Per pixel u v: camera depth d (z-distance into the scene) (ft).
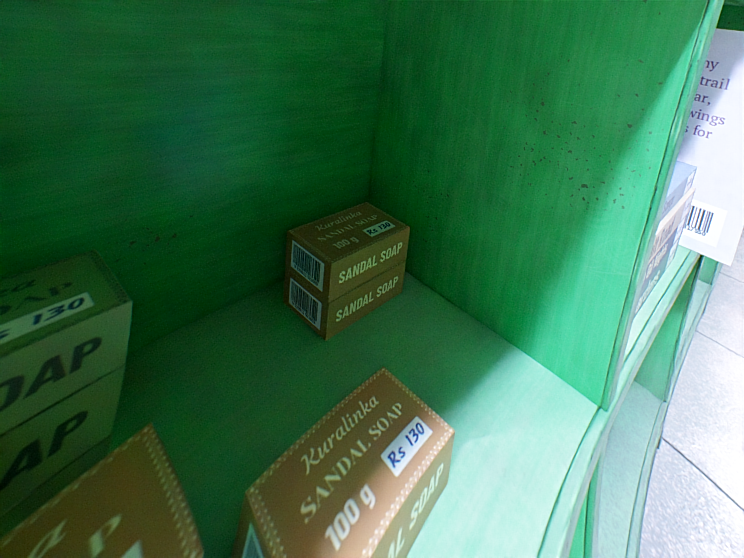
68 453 0.772
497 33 1.111
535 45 1.048
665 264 1.609
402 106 1.360
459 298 1.301
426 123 1.304
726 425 2.748
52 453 0.757
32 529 0.628
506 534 0.821
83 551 0.604
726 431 2.715
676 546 2.196
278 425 0.922
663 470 2.422
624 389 1.134
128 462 0.660
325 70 1.242
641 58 0.902
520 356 1.164
